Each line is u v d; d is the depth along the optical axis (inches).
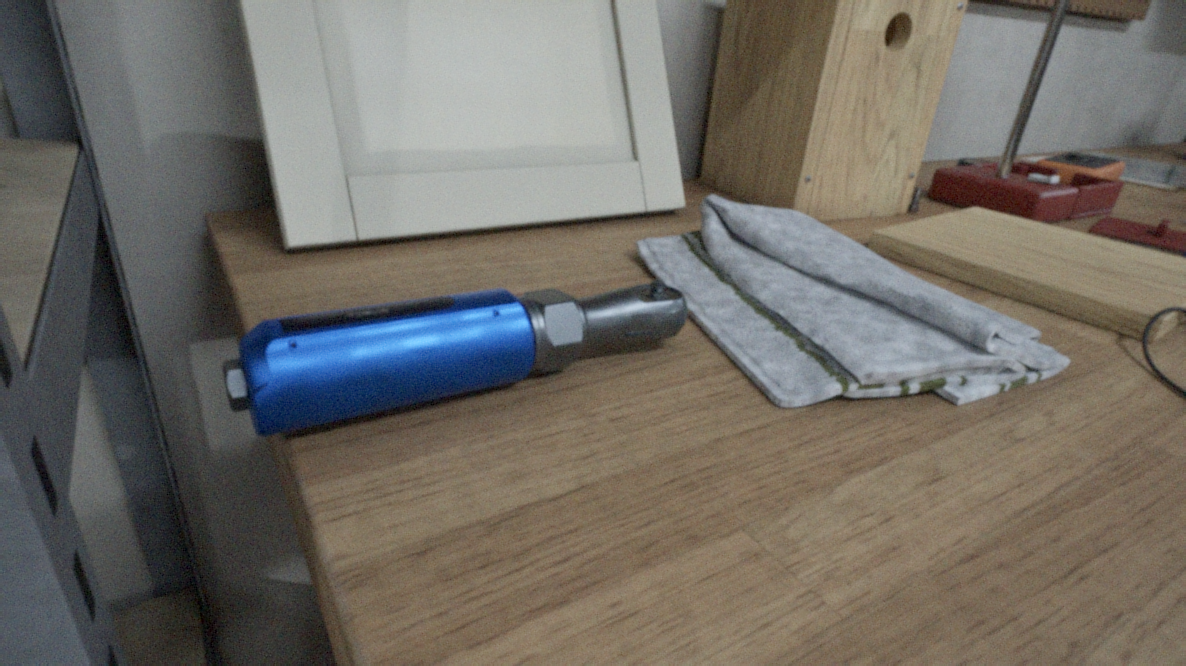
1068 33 43.21
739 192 26.85
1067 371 14.55
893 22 25.30
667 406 12.00
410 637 7.24
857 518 9.59
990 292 18.89
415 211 18.75
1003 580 8.68
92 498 22.72
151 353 21.84
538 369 12.37
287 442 10.25
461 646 7.18
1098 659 7.65
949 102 39.42
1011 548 9.25
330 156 17.60
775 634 7.63
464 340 10.87
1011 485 10.59
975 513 9.89
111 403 21.01
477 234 20.23
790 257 16.51
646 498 9.64
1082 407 13.11
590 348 13.86
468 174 19.57
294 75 17.16
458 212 19.40
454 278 16.84
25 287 9.18
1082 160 33.66
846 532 9.30
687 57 28.25
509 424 11.10
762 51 24.61
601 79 22.28
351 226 17.85
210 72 19.56
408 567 8.13
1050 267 19.08
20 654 6.39
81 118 16.92
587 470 10.14
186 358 22.48
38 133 17.41
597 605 7.82
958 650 7.62
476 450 10.38
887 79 23.27
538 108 21.06
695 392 12.53
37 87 17.03
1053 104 45.88
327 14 17.85
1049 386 13.83
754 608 7.96
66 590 6.53
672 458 10.58
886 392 12.67
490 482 9.71
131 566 24.44
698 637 7.52
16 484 5.77
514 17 20.66
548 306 11.90
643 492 9.76
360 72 18.26
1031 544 9.35
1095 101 48.89
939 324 13.47
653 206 23.02
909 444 11.45
